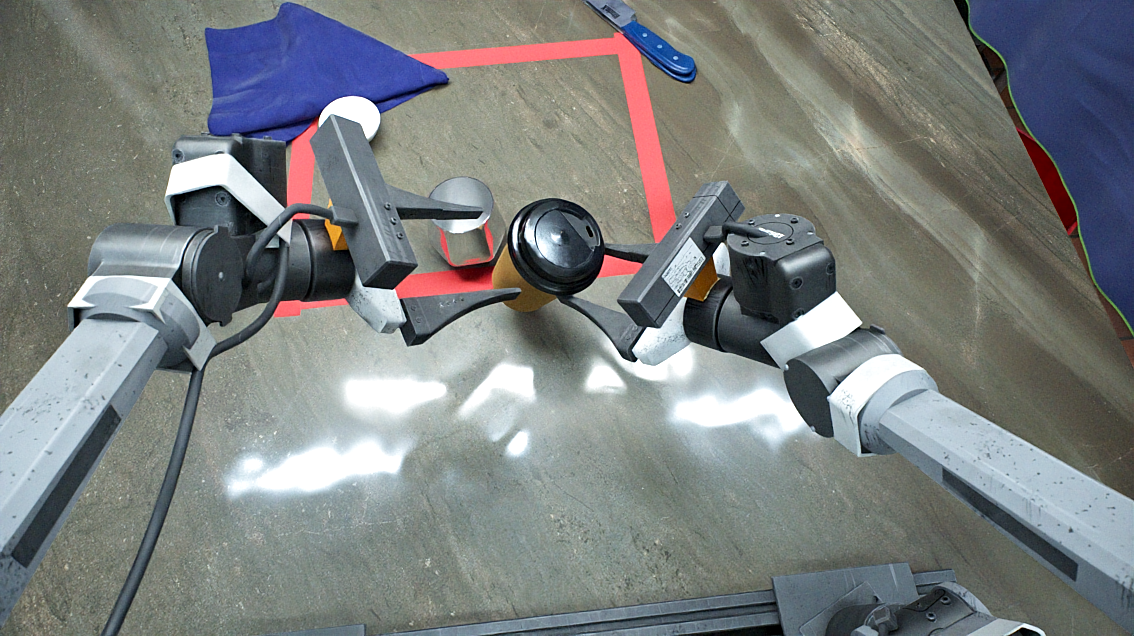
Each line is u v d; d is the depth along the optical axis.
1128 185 0.743
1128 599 0.270
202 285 0.367
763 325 0.489
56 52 0.955
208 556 0.668
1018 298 0.778
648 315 0.478
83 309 0.339
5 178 0.864
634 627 0.611
